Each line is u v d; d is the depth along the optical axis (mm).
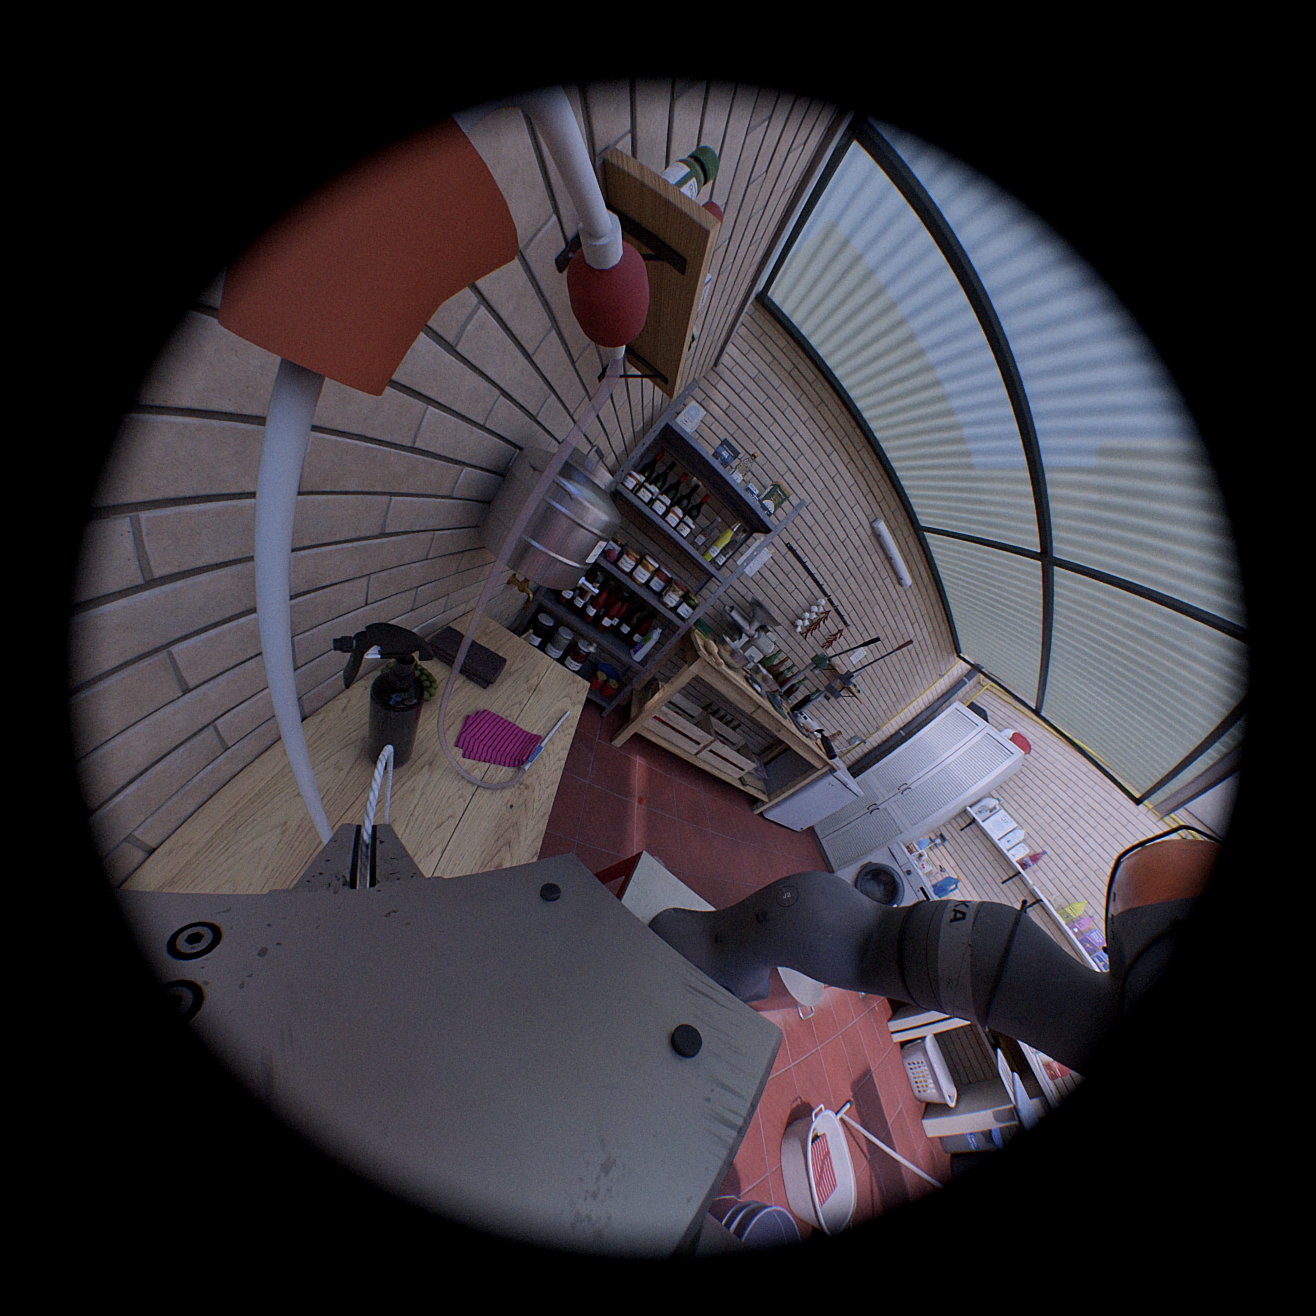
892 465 1256
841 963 245
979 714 1926
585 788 1292
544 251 142
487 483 423
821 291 631
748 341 968
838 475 1335
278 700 69
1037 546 719
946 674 2117
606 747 1621
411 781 359
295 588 187
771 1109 472
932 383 647
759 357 1012
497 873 63
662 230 139
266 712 204
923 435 890
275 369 66
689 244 145
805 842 2488
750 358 1018
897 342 615
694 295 212
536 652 852
